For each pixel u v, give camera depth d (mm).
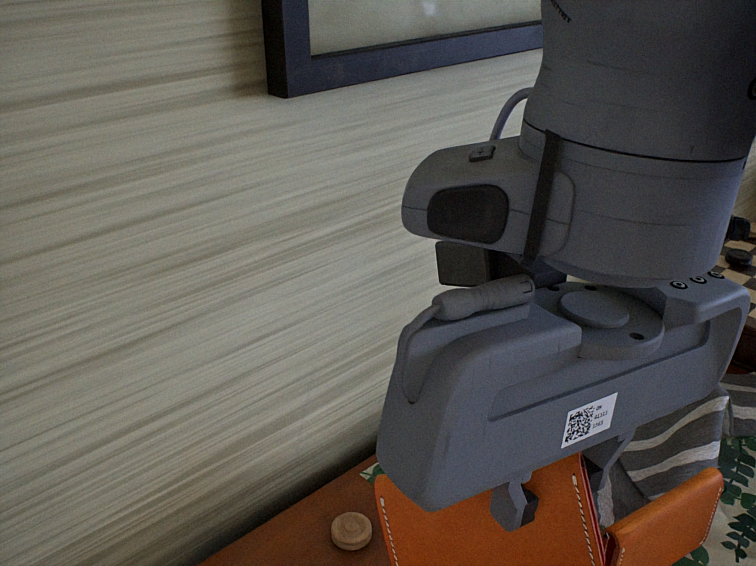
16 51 347
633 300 328
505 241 275
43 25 351
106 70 382
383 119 539
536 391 290
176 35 402
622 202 249
